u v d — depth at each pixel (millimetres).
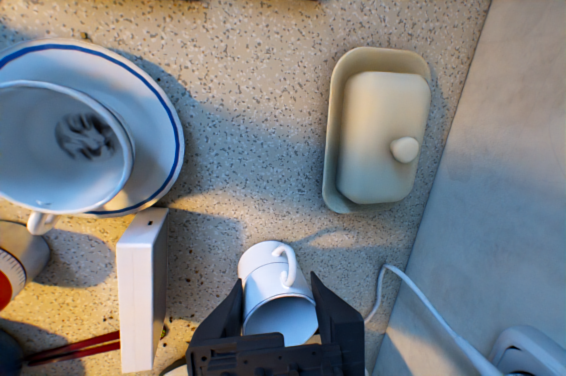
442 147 317
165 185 234
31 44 179
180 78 223
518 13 247
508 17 255
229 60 227
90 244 253
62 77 193
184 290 297
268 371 154
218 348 161
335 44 245
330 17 236
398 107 228
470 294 283
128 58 209
